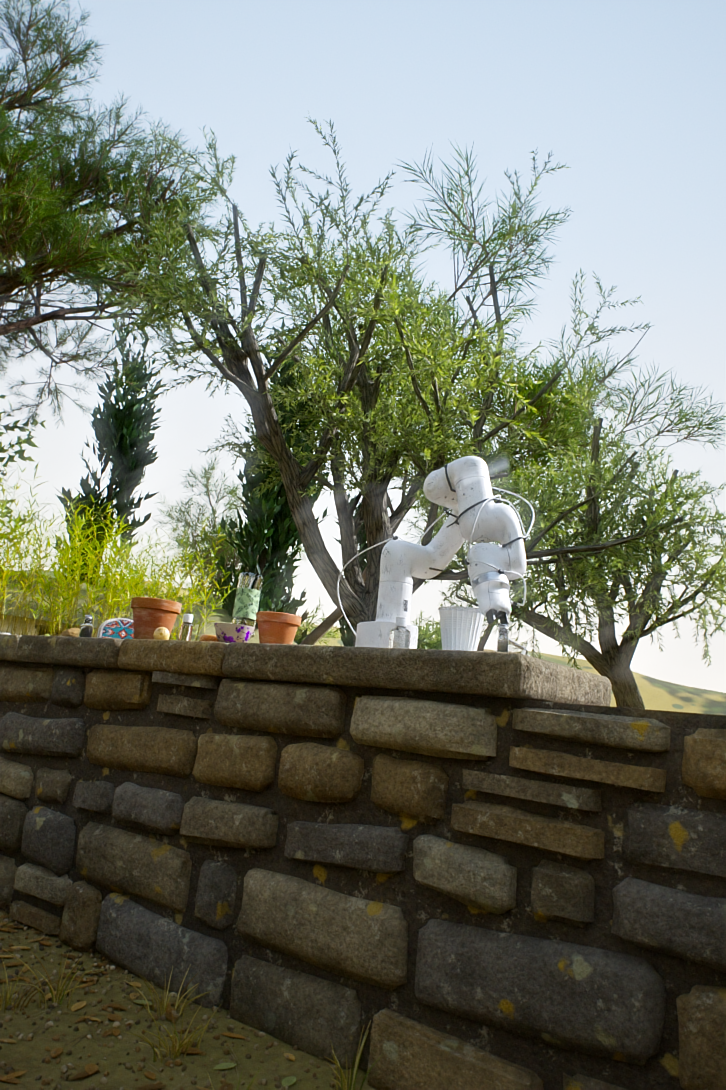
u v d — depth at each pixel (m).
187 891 1.636
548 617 6.566
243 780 1.568
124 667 1.869
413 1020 1.275
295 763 1.493
